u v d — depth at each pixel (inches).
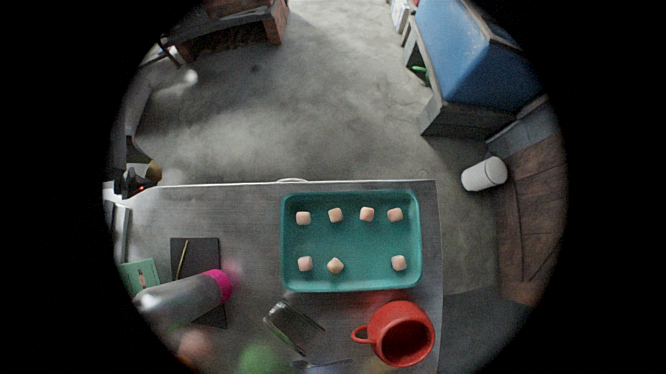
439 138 51.22
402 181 15.46
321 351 12.72
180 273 13.63
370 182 15.44
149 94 56.20
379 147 50.52
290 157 49.96
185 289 8.96
